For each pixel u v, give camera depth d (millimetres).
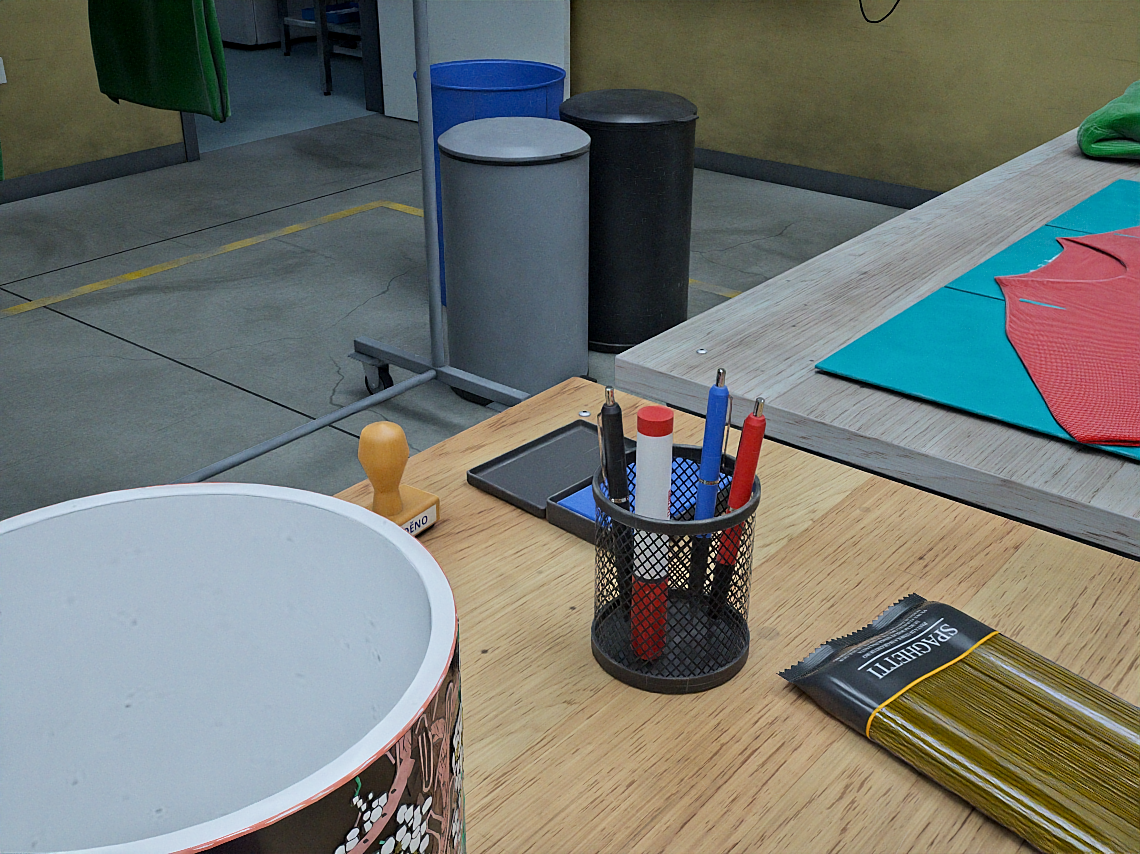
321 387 3042
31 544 417
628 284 3145
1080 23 3832
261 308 3518
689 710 615
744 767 579
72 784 458
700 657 619
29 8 4310
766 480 824
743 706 618
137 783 474
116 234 4118
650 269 3139
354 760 311
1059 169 1528
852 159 4461
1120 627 678
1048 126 3995
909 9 4149
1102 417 883
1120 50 3787
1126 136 1579
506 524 773
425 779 339
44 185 4520
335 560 431
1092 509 799
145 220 4257
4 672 424
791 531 766
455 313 2910
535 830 543
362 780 311
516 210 2728
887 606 695
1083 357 979
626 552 636
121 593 442
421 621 396
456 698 362
